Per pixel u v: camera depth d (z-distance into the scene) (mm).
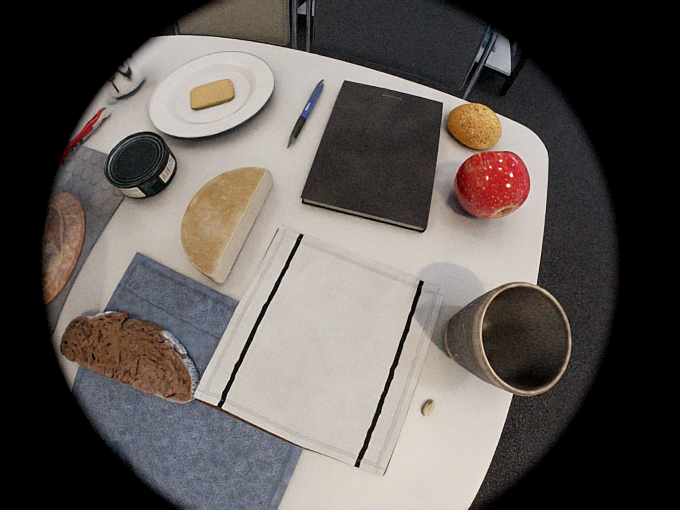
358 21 555
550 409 879
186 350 246
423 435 229
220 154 320
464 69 565
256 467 216
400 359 248
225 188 273
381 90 340
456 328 212
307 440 222
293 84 360
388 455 222
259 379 237
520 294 197
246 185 274
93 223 287
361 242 286
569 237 1104
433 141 314
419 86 363
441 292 268
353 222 293
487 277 276
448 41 519
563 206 1154
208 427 225
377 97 336
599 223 1134
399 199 288
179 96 345
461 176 259
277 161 317
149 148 287
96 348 230
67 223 274
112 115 348
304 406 231
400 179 296
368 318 259
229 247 256
